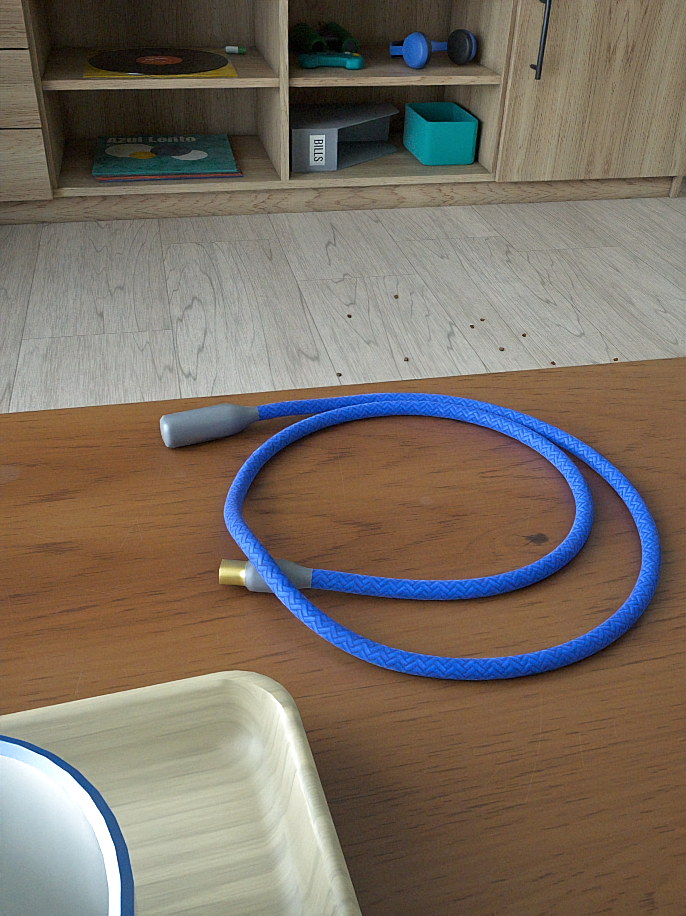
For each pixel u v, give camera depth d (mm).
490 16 1945
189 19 2061
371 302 1597
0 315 1502
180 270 1692
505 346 1467
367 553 364
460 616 335
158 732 267
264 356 1409
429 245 1847
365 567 357
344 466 416
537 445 427
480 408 453
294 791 244
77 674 305
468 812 266
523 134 1972
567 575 357
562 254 1828
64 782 157
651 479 415
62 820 164
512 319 1556
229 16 2076
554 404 471
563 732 291
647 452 434
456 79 1903
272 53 1876
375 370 1382
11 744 162
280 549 364
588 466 423
